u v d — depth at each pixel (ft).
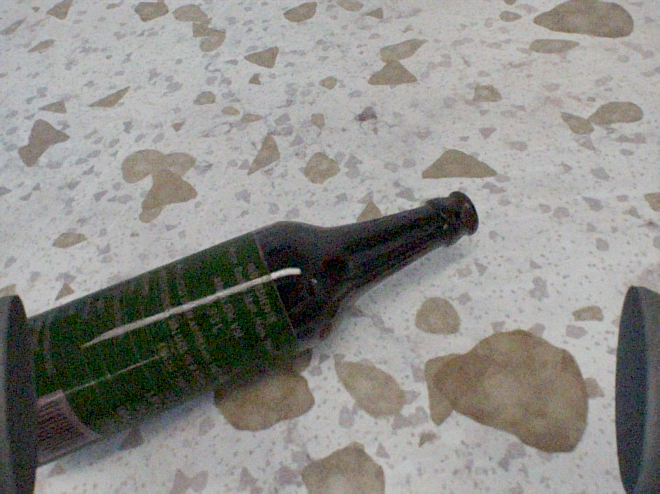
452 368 0.658
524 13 1.123
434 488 0.576
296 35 1.197
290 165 0.931
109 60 1.246
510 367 0.648
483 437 0.602
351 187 0.877
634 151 0.838
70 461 0.653
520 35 1.075
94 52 1.280
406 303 0.725
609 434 0.585
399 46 1.112
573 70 0.983
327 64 1.108
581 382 0.625
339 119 0.991
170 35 1.279
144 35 1.297
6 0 1.545
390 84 1.035
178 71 1.174
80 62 1.260
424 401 0.637
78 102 1.153
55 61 1.280
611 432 0.586
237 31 1.246
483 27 1.112
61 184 0.988
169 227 0.879
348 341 0.701
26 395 0.336
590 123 0.890
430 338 0.687
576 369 0.635
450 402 0.632
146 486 0.621
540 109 0.929
